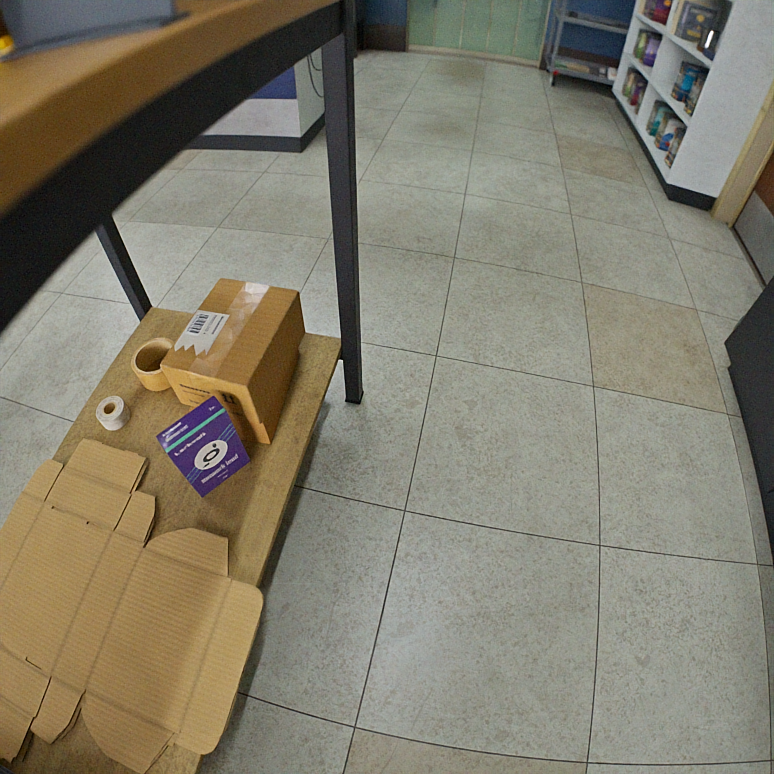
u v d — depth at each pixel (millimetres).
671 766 541
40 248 154
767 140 1257
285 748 592
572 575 767
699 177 1507
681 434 950
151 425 752
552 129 2016
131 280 853
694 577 746
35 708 450
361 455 925
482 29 3654
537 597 745
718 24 1433
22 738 421
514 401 1009
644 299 1237
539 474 897
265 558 620
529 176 1672
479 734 607
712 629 680
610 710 614
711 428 959
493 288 1242
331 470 904
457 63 2732
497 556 795
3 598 539
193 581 585
